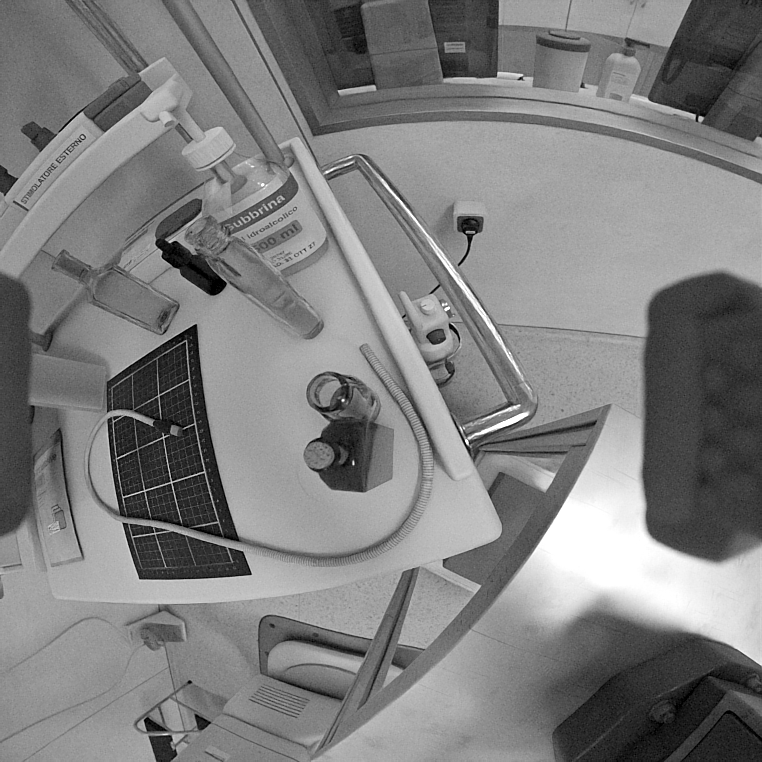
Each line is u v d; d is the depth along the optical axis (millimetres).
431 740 150
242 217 178
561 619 171
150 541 229
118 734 521
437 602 1017
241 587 206
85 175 123
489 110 326
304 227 217
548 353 1174
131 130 115
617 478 191
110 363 302
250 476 228
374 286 226
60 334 369
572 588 176
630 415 199
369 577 196
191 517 226
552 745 125
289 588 201
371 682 314
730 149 238
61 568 253
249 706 660
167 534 227
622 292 782
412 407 212
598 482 194
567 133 333
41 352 383
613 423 201
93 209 498
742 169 232
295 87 295
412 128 388
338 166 320
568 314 1004
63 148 101
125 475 252
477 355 1228
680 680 97
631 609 158
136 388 275
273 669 944
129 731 578
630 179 382
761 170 217
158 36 153
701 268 542
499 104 329
